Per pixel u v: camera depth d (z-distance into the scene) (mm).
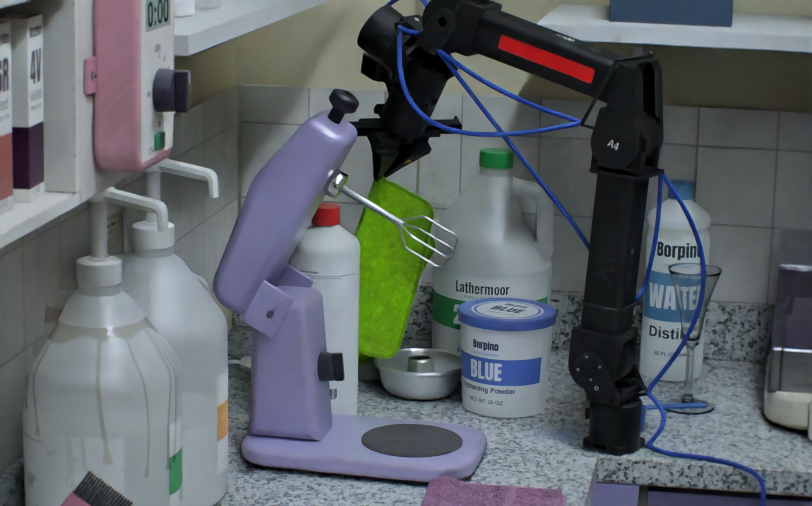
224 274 2116
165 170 1940
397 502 2030
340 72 2636
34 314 1916
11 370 1861
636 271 2186
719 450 2221
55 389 1764
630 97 2091
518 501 2011
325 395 2173
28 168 1490
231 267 2112
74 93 1522
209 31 1793
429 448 2122
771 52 2521
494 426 2297
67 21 1510
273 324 2110
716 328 2594
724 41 2262
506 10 2576
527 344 2306
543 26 2193
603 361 2178
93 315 1784
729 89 2542
